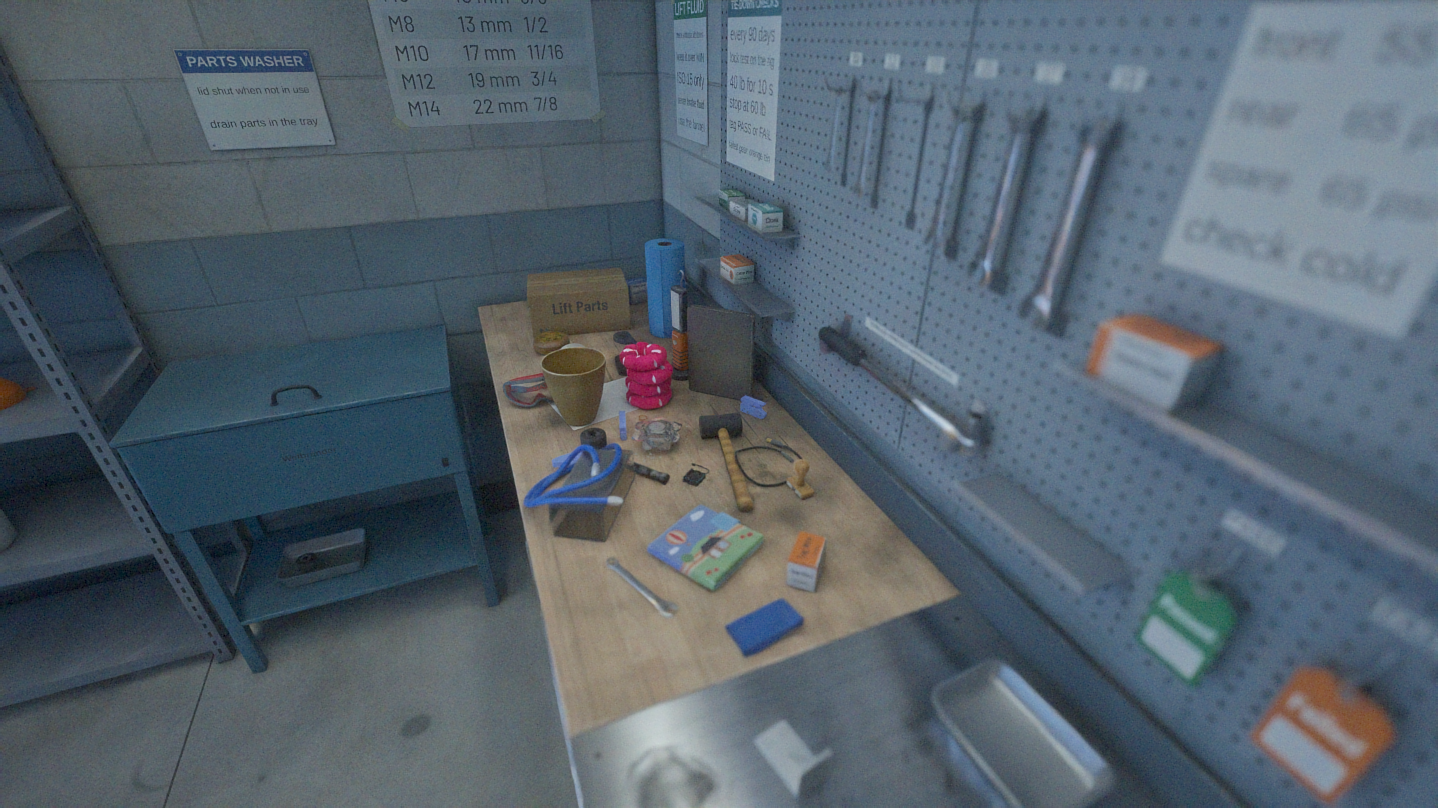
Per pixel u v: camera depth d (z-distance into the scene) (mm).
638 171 2174
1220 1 562
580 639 986
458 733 1786
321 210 1872
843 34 1071
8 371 1711
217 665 1969
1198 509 666
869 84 1033
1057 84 724
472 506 1961
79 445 1916
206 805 1615
